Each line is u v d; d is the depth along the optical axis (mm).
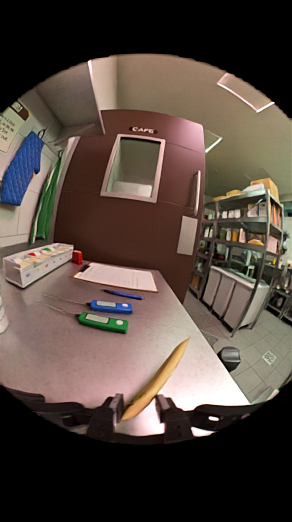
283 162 754
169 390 93
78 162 633
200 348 181
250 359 632
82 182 660
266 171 1341
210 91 370
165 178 693
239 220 1401
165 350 180
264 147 814
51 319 189
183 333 231
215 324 1441
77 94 152
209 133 1207
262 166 1290
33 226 435
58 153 435
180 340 208
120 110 569
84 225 701
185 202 721
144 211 715
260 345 776
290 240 1518
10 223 302
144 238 737
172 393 87
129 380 109
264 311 1577
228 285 1502
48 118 221
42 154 350
